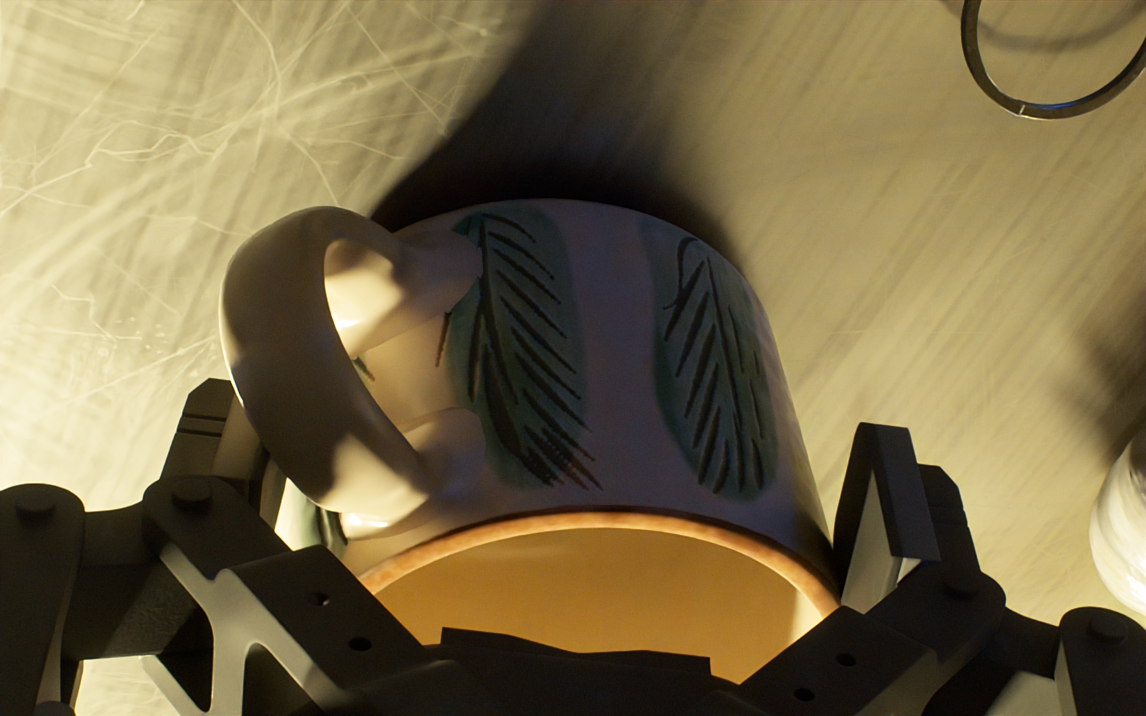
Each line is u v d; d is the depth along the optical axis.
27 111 0.303
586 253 0.310
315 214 0.277
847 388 0.365
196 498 0.249
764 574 0.337
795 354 0.357
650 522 0.276
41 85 0.300
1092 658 0.248
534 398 0.287
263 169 0.316
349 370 0.262
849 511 0.295
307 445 0.262
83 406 0.347
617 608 0.359
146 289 0.330
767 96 0.317
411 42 0.303
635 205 0.330
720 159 0.325
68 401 0.346
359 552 0.280
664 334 0.302
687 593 0.353
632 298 0.305
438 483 0.275
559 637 0.358
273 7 0.296
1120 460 0.373
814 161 0.328
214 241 0.325
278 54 0.302
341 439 0.262
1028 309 0.356
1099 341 0.364
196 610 0.253
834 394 0.365
